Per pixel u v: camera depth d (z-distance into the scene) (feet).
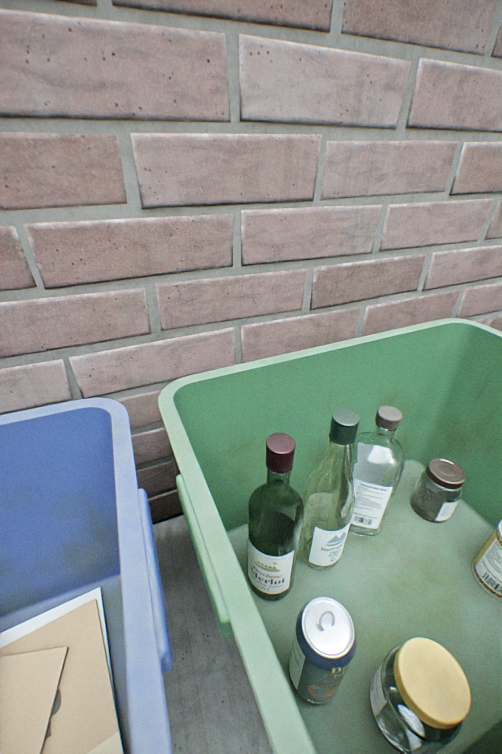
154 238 1.230
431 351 1.991
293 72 1.130
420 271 1.822
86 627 1.520
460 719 1.042
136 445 1.692
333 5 1.086
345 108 1.251
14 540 1.437
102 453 1.389
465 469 2.107
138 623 0.684
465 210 1.727
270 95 1.138
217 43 1.021
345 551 1.886
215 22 0.999
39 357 1.300
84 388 1.428
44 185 1.039
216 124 1.131
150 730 0.557
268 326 1.627
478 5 1.247
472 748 1.222
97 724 1.261
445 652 1.182
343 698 1.374
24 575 1.545
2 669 1.380
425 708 1.061
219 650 1.520
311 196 1.372
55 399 1.405
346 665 1.123
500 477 1.915
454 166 1.572
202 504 0.919
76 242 1.143
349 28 1.130
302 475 2.027
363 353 1.763
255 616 0.696
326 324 1.763
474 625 1.590
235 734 1.299
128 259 1.232
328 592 1.708
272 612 1.632
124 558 0.795
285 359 1.578
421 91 1.323
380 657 1.487
